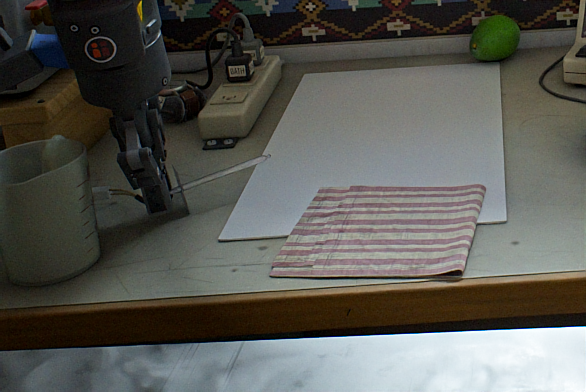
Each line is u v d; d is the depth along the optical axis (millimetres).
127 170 836
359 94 1206
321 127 1110
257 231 881
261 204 932
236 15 1233
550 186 942
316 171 997
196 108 1159
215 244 868
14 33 964
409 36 1348
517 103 1155
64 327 779
